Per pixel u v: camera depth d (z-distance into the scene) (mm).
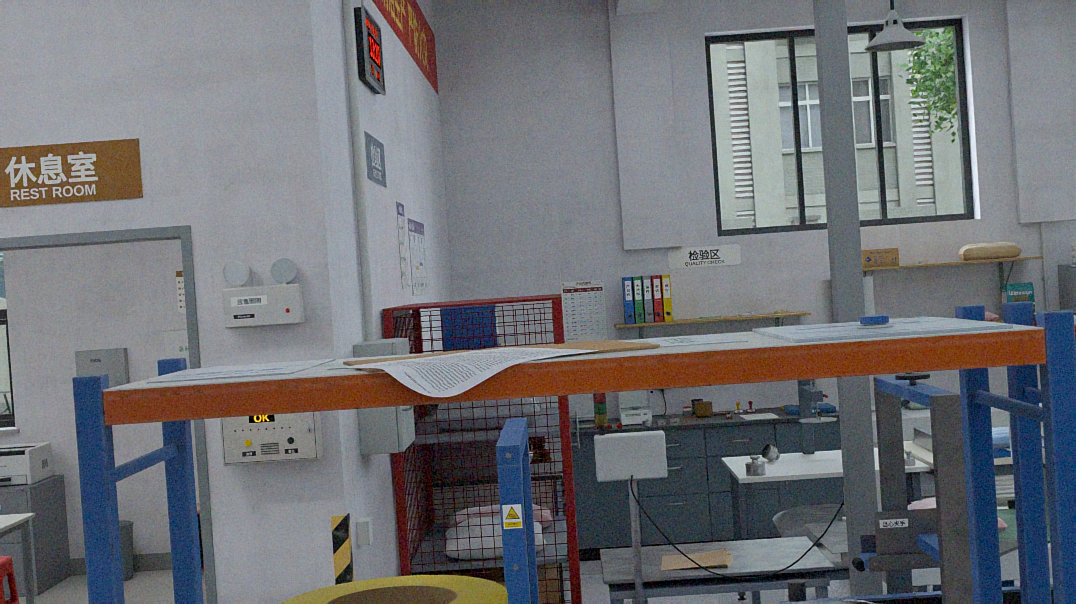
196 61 4638
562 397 5840
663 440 5130
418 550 6286
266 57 4633
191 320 4647
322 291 4643
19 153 4651
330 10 5055
